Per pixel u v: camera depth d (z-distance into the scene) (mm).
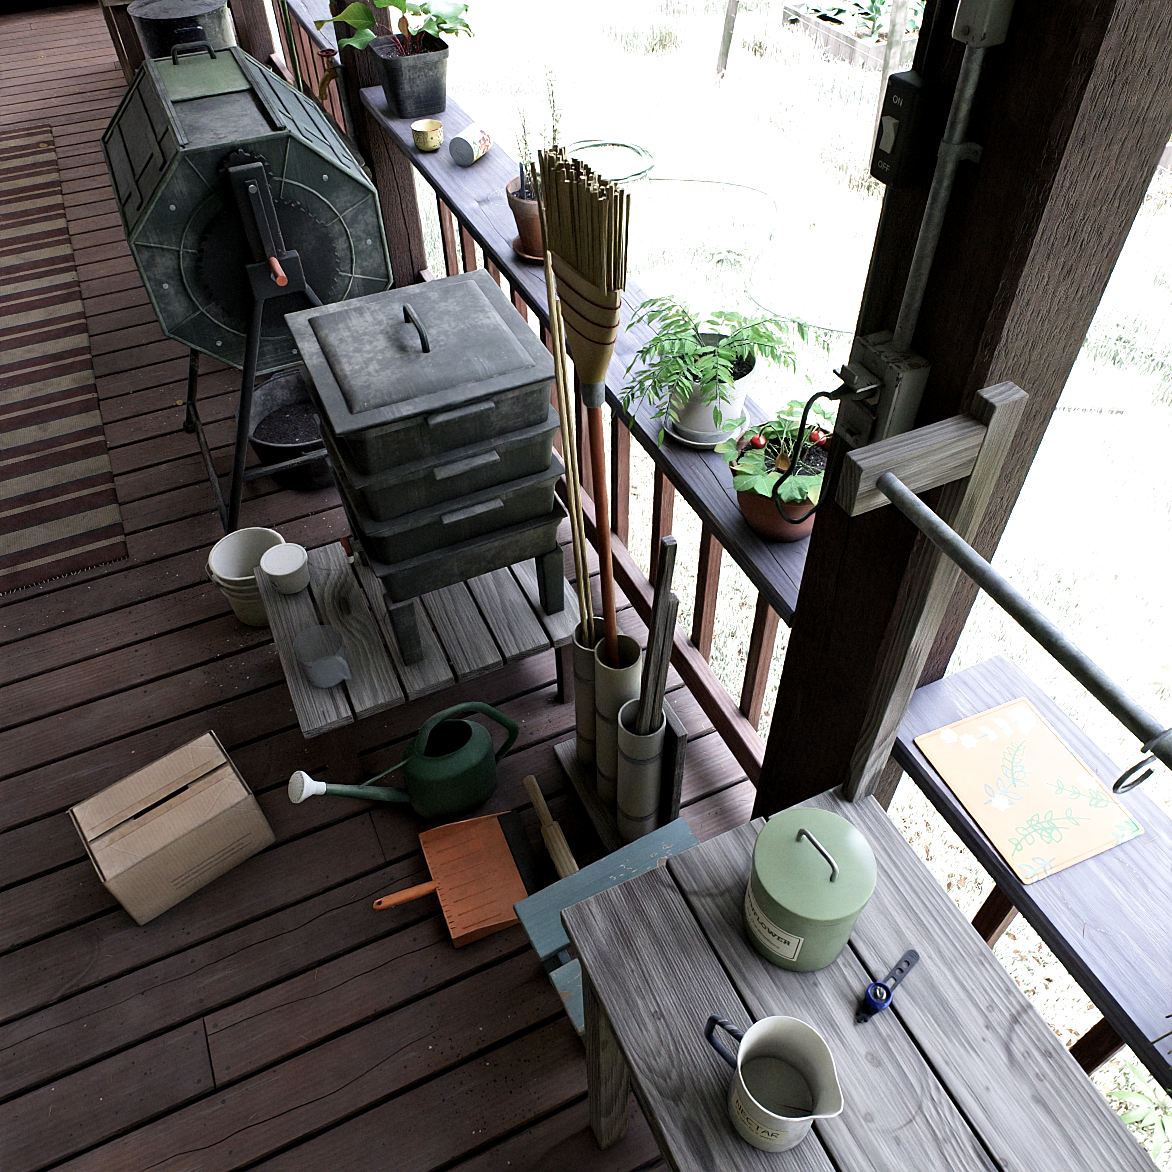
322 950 1864
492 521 1838
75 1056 1735
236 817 1899
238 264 2096
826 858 937
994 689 1288
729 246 5533
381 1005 1790
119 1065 1723
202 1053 1735
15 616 2488
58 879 1975
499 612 2110
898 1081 953
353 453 1606
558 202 1286
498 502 1770
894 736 1085
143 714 2264
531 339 1711
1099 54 687
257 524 2721
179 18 3375
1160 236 5625
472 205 2327
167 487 2840
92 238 3953
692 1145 916
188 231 2021
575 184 1182
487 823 2044
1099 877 1100
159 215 1976
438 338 1696
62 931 1913
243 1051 1737
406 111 2696
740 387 1554
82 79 5265
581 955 1046
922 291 900
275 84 2343
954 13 778
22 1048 1746
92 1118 1664
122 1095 1688
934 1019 993
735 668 3434
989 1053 970
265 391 2872
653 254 5549
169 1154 1623
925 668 1261
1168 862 1111
